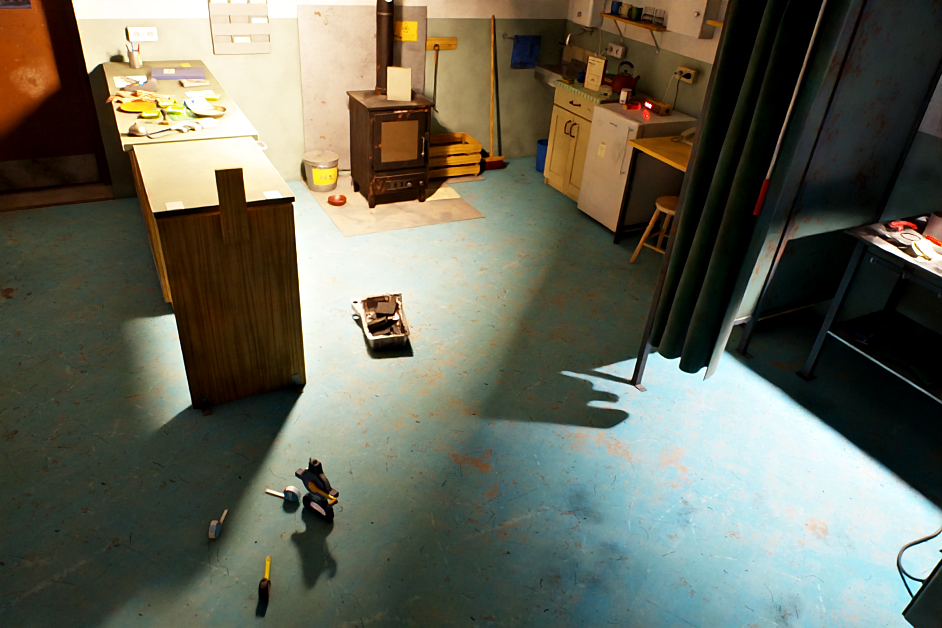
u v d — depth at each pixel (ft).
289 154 17.029
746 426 10.339
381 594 7.386
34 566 7.321
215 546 7.745
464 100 18.522
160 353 10.766
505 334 12.020
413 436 9.584
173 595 7.170
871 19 9.156
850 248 12.059
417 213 16.215
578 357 11.583
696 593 7.696
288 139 16.816
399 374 10.787
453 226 15.769
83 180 16.060
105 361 10.481
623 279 14.170
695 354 9.489
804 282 11.914
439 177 18.398
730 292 9.114
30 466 8.536
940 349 10.521
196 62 14.567
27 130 14.982
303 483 8.096
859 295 12.566
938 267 9.227
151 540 7.741
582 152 16.804
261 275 9.087
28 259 12.976
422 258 14.267
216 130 10.733
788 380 11.481
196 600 7.143
